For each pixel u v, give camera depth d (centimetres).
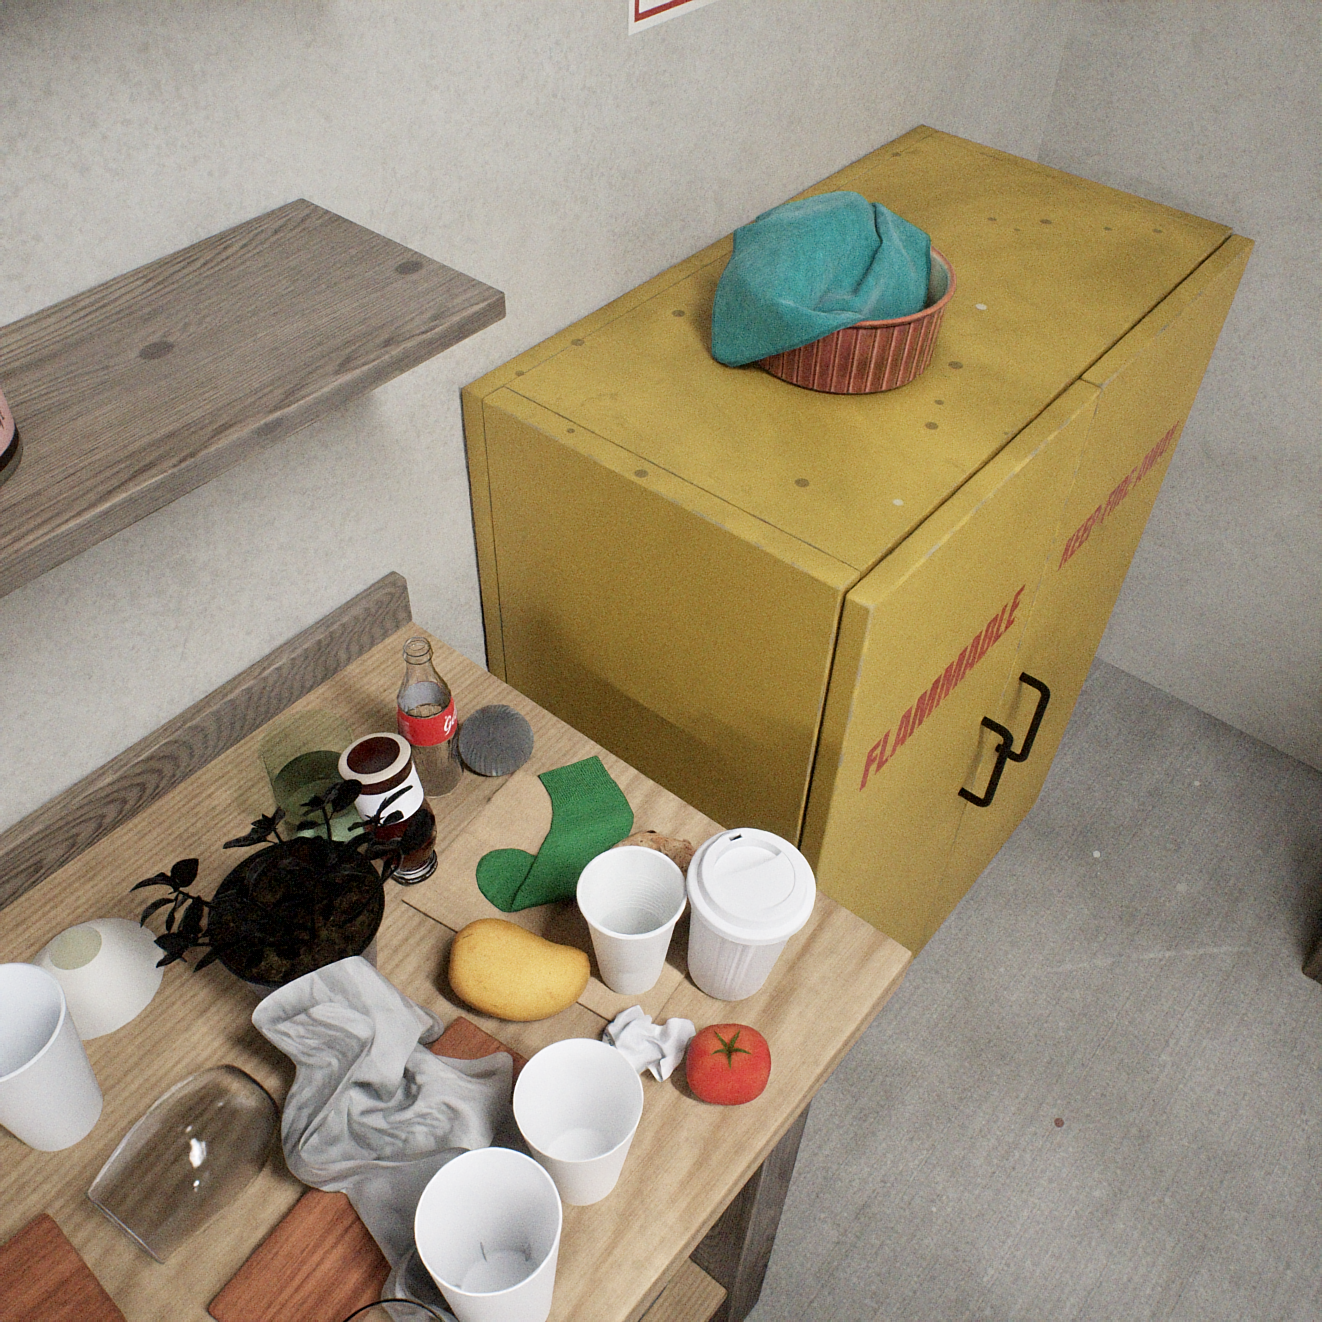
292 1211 84.5
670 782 134.0
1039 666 164.7
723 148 134.7
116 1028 95.2
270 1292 80.8
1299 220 183.7
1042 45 185.7
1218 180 188.2
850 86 148.8
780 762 118.7
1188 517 223.4
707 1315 144.7
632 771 114.6
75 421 72.9
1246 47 175.5
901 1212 175.1
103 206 82.5
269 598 113.0
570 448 113.0
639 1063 94.3
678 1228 86.0
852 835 128.9
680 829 110.1
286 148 91.6
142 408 74.0
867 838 134.7
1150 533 230.4
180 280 84.8
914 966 203.1
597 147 118.6
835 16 139.3
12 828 100.9
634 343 125.2
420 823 87.2
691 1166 89.0
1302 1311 166.5
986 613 128.6
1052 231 145.0
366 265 86.7
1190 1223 174.7
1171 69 183.7
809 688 109.7
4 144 75.5
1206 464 215.4
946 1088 188.4
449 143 103.8
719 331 121.7
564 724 118.4
